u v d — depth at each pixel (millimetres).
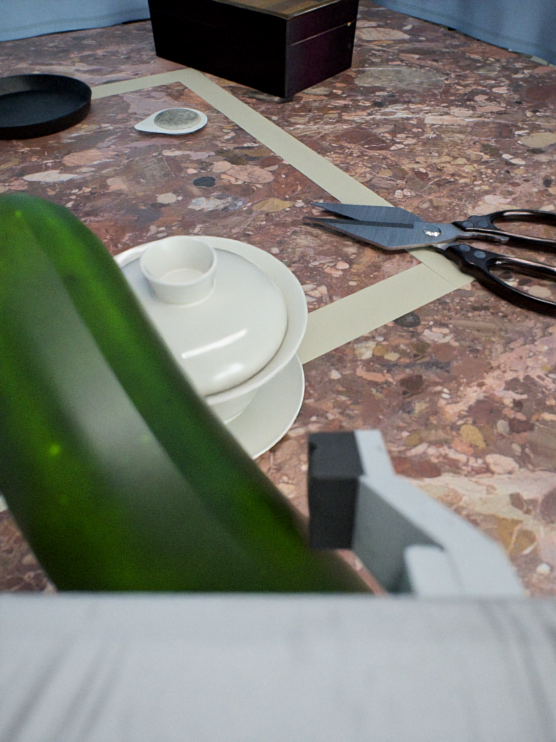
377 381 245
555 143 433
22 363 81
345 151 414
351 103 484
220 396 157
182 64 545
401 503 74
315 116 461
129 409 81
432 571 61
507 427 228
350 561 186
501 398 240
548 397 241
